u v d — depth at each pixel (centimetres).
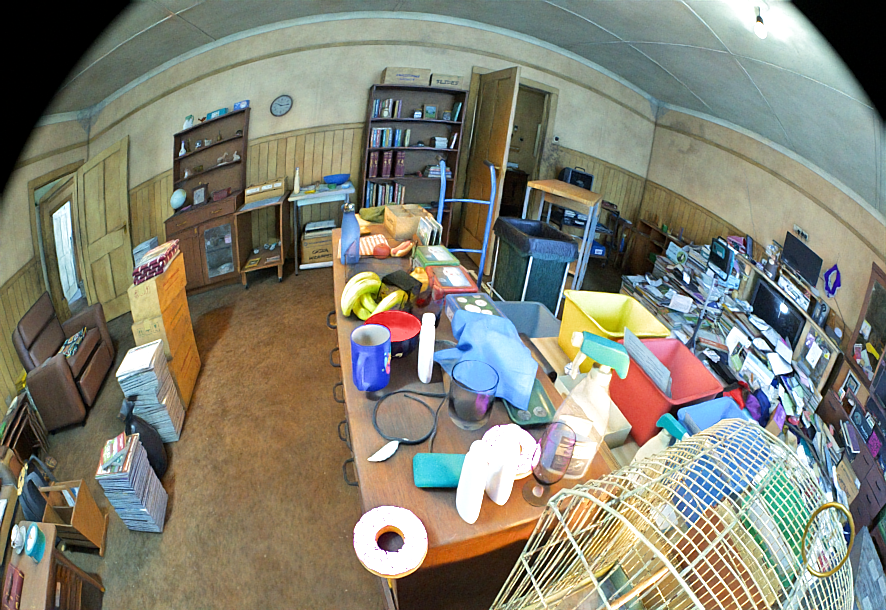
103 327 147.3
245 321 229.1
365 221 169.3
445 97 259.7
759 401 183.8
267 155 237.8
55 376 85.5
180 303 147.4
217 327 221.0
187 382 161.9
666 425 77.1
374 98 239.2
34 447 75.0
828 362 154.9
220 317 231.4
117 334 204.0
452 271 107.9
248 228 263.7
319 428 167.5
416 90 246.0
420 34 198.4
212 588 97.8
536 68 251.7
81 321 125.1
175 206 193.9
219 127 186.7
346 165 281.4
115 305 216.5
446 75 224.0
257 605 100.0
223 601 95.8
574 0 105.3
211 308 241.2
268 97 193.7
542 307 185.5
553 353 135.6
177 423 143.3
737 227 265.3
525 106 433.0
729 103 150.2
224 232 266.4
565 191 220.3
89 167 91.1
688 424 81.8
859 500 112.9
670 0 52.4
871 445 104.5
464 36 210.1
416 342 78.7
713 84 134.9
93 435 122.2
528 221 200.2
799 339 188.9
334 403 181.0
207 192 212.4
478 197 310.7
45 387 80.7
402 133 276.2
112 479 79.2
